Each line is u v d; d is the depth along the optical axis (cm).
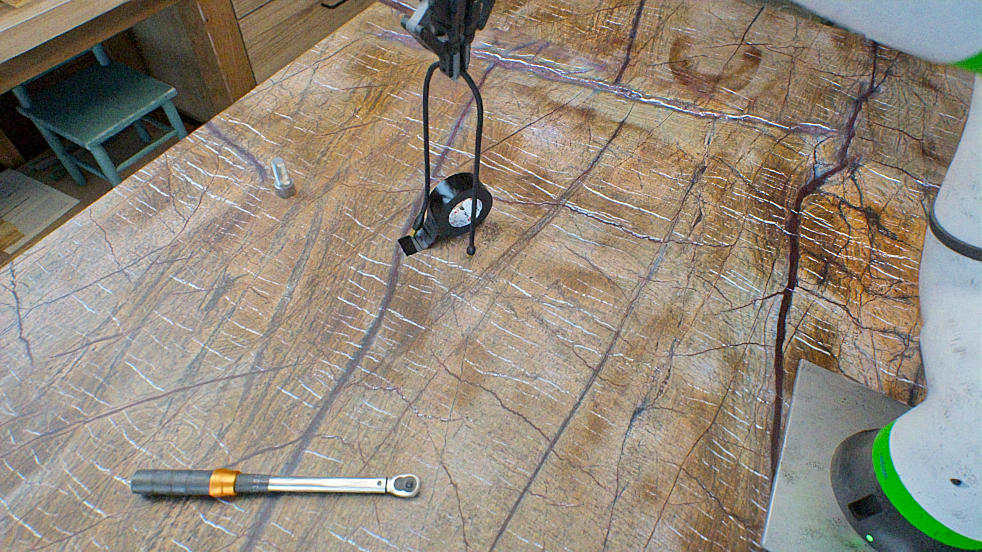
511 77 113.3
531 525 62.0
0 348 71.0
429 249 84.9
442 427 68.2
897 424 59.6
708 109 110.6
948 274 57.5
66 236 82.4
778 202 95.7
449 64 59.0
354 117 102.7
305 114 102.4
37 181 160.2
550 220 90.0
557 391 71.9
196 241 83.2
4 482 61.5
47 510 60.0
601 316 79.4
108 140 170.5
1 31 92.6
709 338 78.2
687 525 62.9
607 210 92.1
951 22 24.5
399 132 100.9
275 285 79.3
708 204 94.4
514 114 106.0
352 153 96.8
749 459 68.0
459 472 65.0
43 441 64.4
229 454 64.7
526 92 110.5
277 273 80.6
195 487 59.9
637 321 79.2
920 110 114.7
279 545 59.3
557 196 93.4
